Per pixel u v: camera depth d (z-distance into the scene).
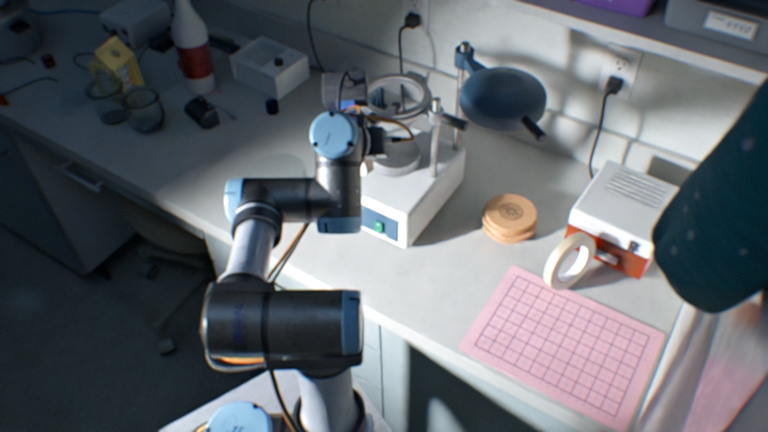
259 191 0.866
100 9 1.980
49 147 1.656
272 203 0.860
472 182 1.438
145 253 2.275
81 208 2.111
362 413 0.835
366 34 1.617
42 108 1.645
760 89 0.387
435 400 1.352
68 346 2.164
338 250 1.310
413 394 1.391
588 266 1.241
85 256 2.206
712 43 0.959
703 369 0.571
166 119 1.606
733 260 0.419
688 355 0.739
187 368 2.103
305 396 0.785
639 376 1.105
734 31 0.927
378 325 1.283
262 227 0.829
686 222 0.443
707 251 0.429
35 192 1.951
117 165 1.493
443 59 1.534
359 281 1.256
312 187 0.873
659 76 1.265
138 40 1.808
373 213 1.268
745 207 0.401
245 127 1.580
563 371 1.114
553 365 1.123
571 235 1.176
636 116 1.348
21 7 1.731
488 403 1.238
